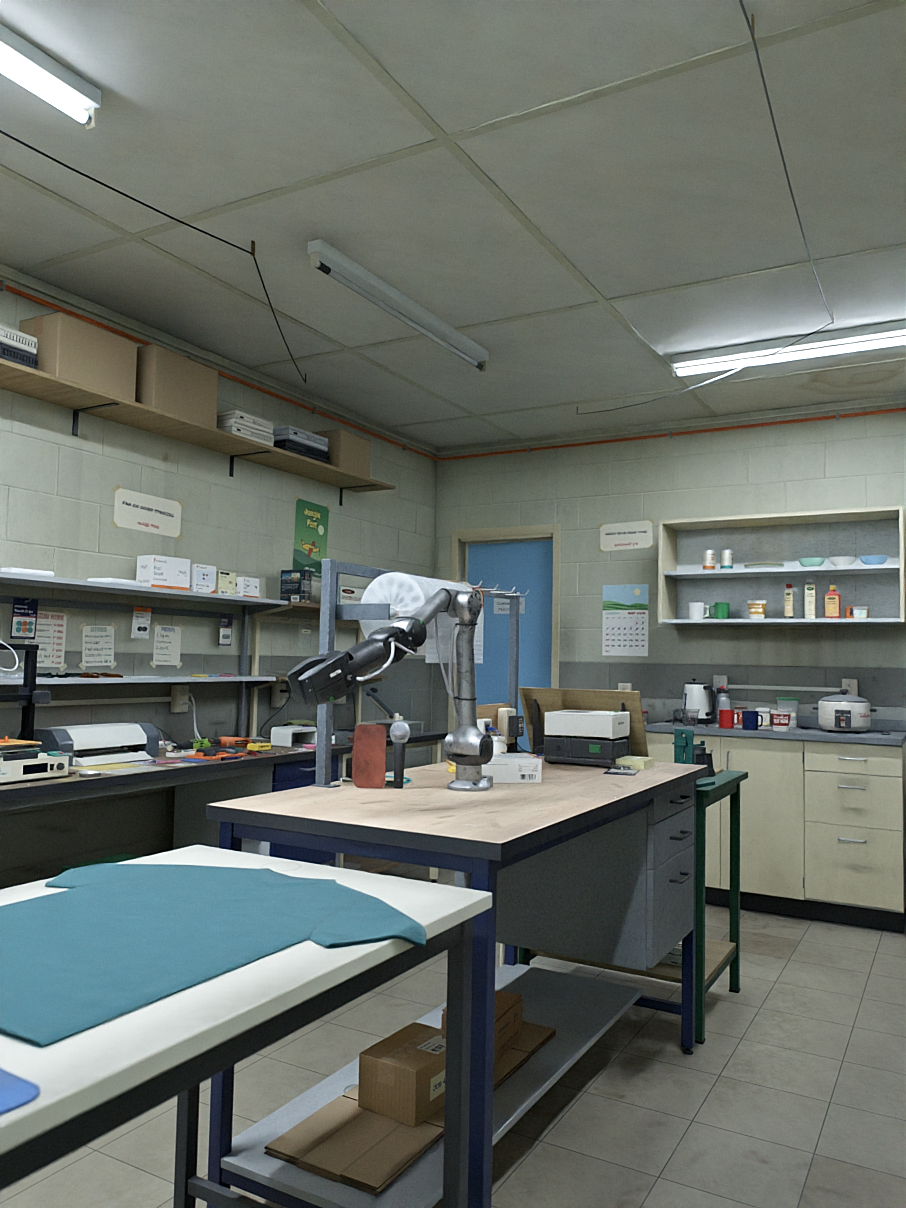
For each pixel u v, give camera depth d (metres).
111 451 3.684
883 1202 2.003
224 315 3.695
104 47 2.075
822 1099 2.475
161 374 3.588
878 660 4.587
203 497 4.129
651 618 5.185
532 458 5.622
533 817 1.811
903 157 2.457
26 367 3.055
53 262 3.212
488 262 3.155
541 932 2.546
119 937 1.231
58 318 3.189
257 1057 2.665
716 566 5.004
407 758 5.620
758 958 3.658
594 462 5.416
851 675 4.645
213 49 2.074
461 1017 1.480
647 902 2.403
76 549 3.534
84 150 2.502
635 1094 2.482
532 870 2.570
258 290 3.436
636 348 3.987
